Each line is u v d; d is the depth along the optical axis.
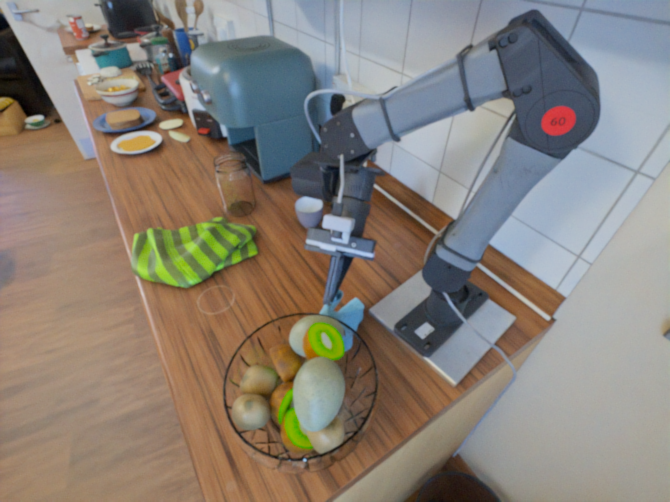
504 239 0.646
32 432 1.322
